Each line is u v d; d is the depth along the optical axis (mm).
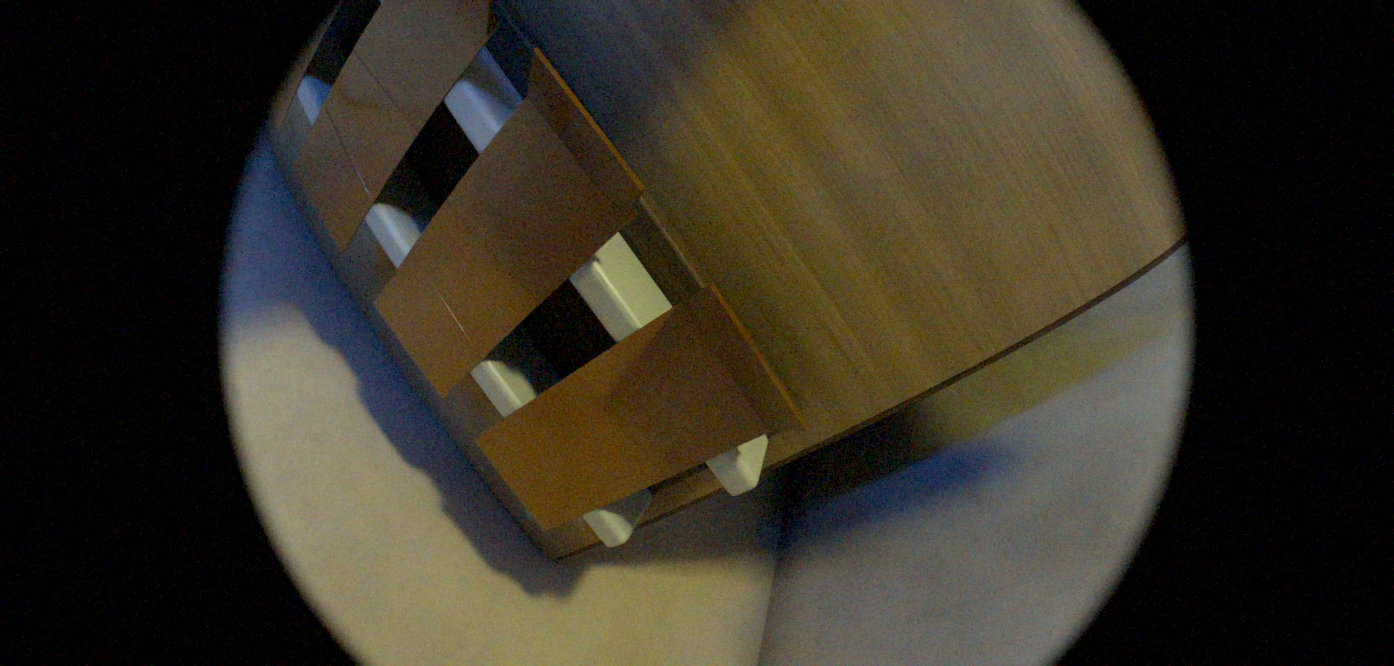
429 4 117
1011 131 123
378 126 135
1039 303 135
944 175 132
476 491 232
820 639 315
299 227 218
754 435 130
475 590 201
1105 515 243
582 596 247
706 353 126
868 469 476
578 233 126
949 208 135
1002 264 135
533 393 163
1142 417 281
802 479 546
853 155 138
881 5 122
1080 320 440
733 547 393
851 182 141
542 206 127
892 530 372
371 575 167
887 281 147
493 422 219
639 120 153
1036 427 360
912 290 145
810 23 129
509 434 159
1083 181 120
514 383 158
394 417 216
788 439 175
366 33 126
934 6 118
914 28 122
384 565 174
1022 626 223
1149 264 121
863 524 404
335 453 182
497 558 220
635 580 286
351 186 146
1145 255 120
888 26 124
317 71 147
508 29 144
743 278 160
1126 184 116
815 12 128
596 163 113
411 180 166
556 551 236
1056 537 259
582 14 147
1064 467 303
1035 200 126
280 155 213
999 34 115
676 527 348
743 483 137
